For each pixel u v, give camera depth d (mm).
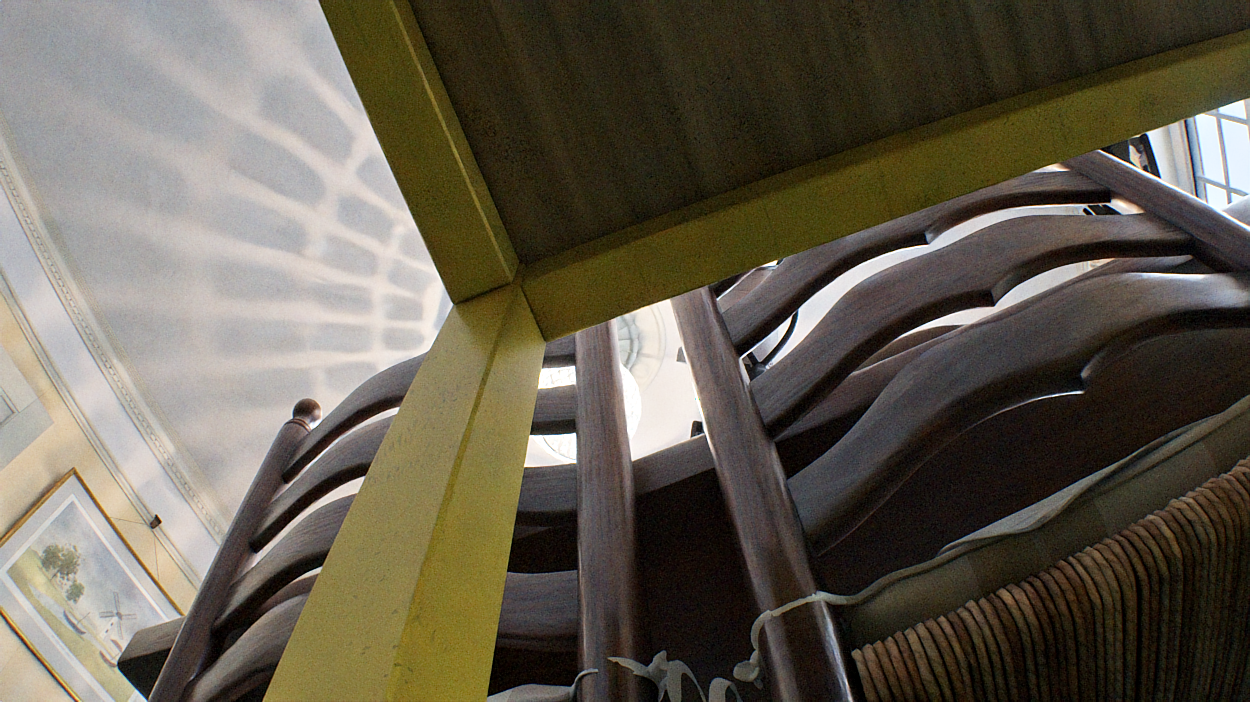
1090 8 376
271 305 2549
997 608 294
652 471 578
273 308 2554
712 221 391
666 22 386
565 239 432
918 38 388
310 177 2379
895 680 292
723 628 611
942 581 339
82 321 2498
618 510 487
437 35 386
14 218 2285
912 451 395
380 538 210
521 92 400
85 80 2201
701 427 868
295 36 2196
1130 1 372
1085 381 370
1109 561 283
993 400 391
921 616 339
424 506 218
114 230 2422
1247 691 309
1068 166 601
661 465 580
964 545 344
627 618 403
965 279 490
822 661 309
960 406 398
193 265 2484
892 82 398
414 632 169
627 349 2618
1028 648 282
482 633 206
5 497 1898
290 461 780
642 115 406
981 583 333
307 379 2662
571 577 461
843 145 412
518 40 389
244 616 568
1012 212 2446
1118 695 295
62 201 2369
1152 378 528
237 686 470
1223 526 267
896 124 407
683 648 619
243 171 2362
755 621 355
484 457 261
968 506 569
